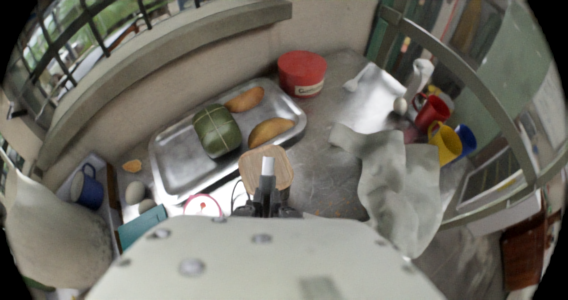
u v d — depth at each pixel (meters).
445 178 0.334
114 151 0.358
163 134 0.385
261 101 0.440
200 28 0.255
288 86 0.426
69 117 0.172
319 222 0.077
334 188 0.337
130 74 0.231
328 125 0.407
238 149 0.376
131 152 0.382
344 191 0.333
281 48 0.455
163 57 0.255
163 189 0.313
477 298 0.533
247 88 0.447
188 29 0.248
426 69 0.317
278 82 0.480
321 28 0.459
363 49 0.646
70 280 0.099
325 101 0.444
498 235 0.798
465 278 0.718
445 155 0.284
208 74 0.396
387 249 0.050
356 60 0.544
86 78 0.233
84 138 0.260
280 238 0.058
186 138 0.392
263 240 0.054
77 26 0.131
